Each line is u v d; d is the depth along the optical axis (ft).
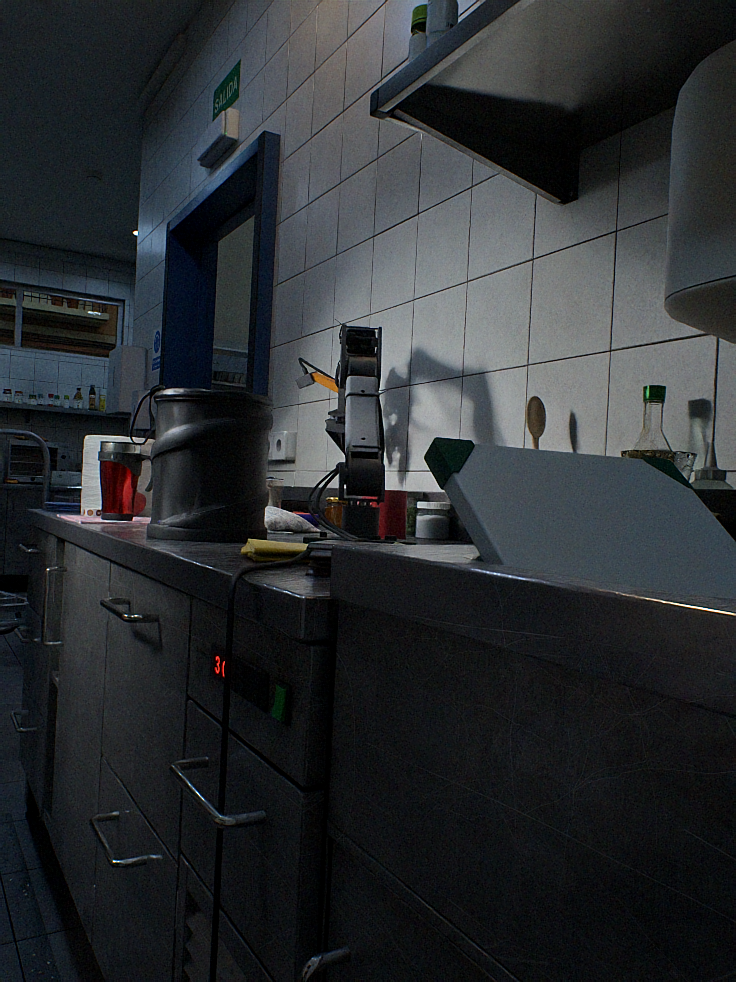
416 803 1.800
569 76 3.715
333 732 2.155
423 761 1.783
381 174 6.452
